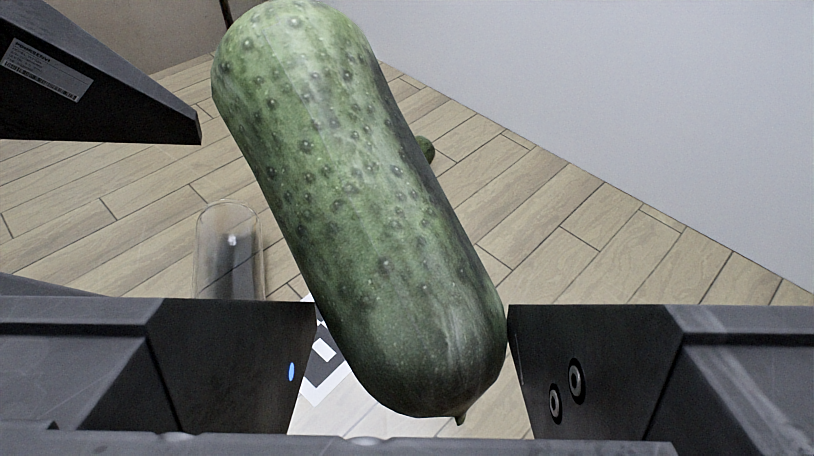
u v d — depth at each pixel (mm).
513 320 136
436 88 716
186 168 587
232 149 614
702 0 405
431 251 124
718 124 449
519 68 583
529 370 117
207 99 693
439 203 134
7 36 115
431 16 644
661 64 458
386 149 129
